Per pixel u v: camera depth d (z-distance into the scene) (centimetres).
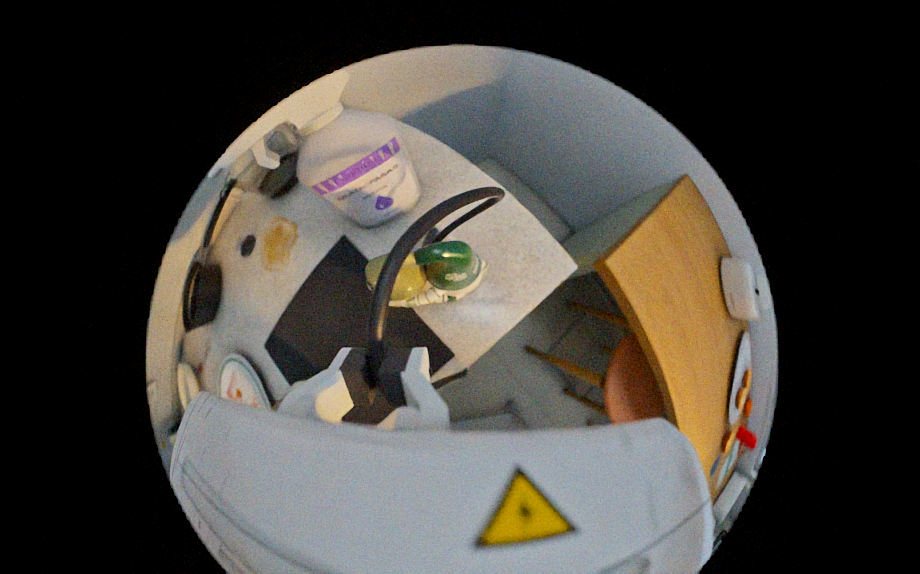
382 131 10.5
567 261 28.0
